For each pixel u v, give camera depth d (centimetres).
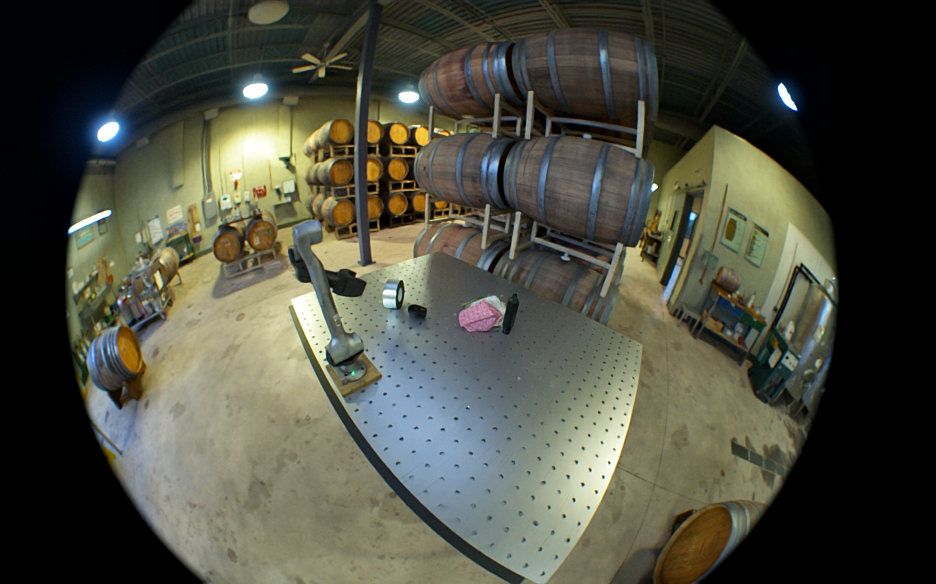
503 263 172.8
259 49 155.7
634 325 243.4
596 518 65.4
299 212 594.4
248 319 203.7
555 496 34.7
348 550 51.1
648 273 431.4
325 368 67.2
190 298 212.6
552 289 141.8
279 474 79.6
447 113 175.9
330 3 116.5
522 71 96.2
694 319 230.9
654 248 498.2
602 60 58.2
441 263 150.2
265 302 238.7
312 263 51.2
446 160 159.6
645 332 229.1
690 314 215.5
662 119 291.6
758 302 115.8
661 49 105.9
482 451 48.0
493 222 256.8
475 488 38.8
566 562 43.7
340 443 113.6
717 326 174.4
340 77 456.6
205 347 146.2
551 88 94.8
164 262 164.3
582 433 50.1
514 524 29.6
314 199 528.7
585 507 30.0
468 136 152.9
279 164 477.5
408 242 463.0
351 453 109.1
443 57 122.9
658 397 139.1
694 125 225.6
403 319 95.6
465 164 150.5
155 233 216.3
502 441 50.5
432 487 38.7
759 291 112.9
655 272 446.4
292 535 46.6
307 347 74.6
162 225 233.0
